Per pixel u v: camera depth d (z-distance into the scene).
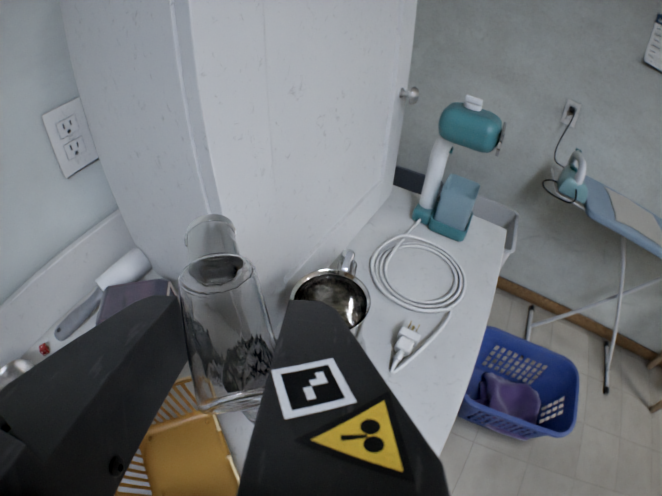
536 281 1.500
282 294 0.411
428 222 0.607
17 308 0.326
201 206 0.260
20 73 0.226
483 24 0.924
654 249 0.663
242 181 0.256
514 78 0.998
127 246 0.514
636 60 0.607
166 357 0.088
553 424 0.929
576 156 0.839
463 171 1.411
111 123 0.275
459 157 1.380
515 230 1.188
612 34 0.616
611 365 1.216
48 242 0.372
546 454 0.947
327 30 0.267
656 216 0.819
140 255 0.472
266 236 0.323
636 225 0.742
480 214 1.416
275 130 0.276
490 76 1.055
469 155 1.343
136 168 0.299
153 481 0.258
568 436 0.985
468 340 0.423
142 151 0.267
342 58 0.314
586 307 1.163
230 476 0.280
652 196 0.840
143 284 0.390
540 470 0.899
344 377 0.064
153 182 0.292
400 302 0.461
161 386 0.082
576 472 0.844
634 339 1.216
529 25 0.814
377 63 0.392
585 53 0.739
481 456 0.998
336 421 0.052
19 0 0.169
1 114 0.227
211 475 0.278
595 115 0.861
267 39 0.212
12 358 0.324
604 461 0.839
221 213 0.252
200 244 0.105
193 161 0.225
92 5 0.170
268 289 0.372
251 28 0.184
